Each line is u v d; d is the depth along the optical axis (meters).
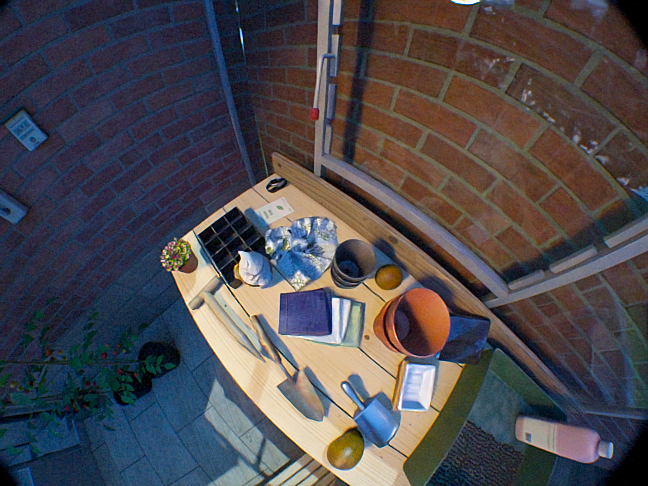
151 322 1.081
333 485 0.384
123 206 0.551
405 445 0.219
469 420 0.219
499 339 0.288
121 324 0.803
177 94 0.469
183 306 1.182
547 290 0.168
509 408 0.203
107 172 0.422
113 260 0.611
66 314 0.425
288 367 0.343
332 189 0.508
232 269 0.466
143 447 0.489
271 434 0.727
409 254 0.421
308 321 0.385
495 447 0.149
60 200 0.296
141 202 0.621
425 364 0.303
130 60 0.262
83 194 0.372
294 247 0.454
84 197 0.380
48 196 0.251
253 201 0.615
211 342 0.362
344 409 0.286
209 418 0.742
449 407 0.239
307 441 0.242
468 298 0.327
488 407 0.225
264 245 0.514
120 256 0.641
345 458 0.180
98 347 0.335
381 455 0.212
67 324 0.435
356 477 0.184
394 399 0.272
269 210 0.588
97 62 0.187
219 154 0.825
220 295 0.432
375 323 0.360
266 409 0.283
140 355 0.750
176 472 0.444
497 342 0.297
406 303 0.335
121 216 0.563
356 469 0.197
